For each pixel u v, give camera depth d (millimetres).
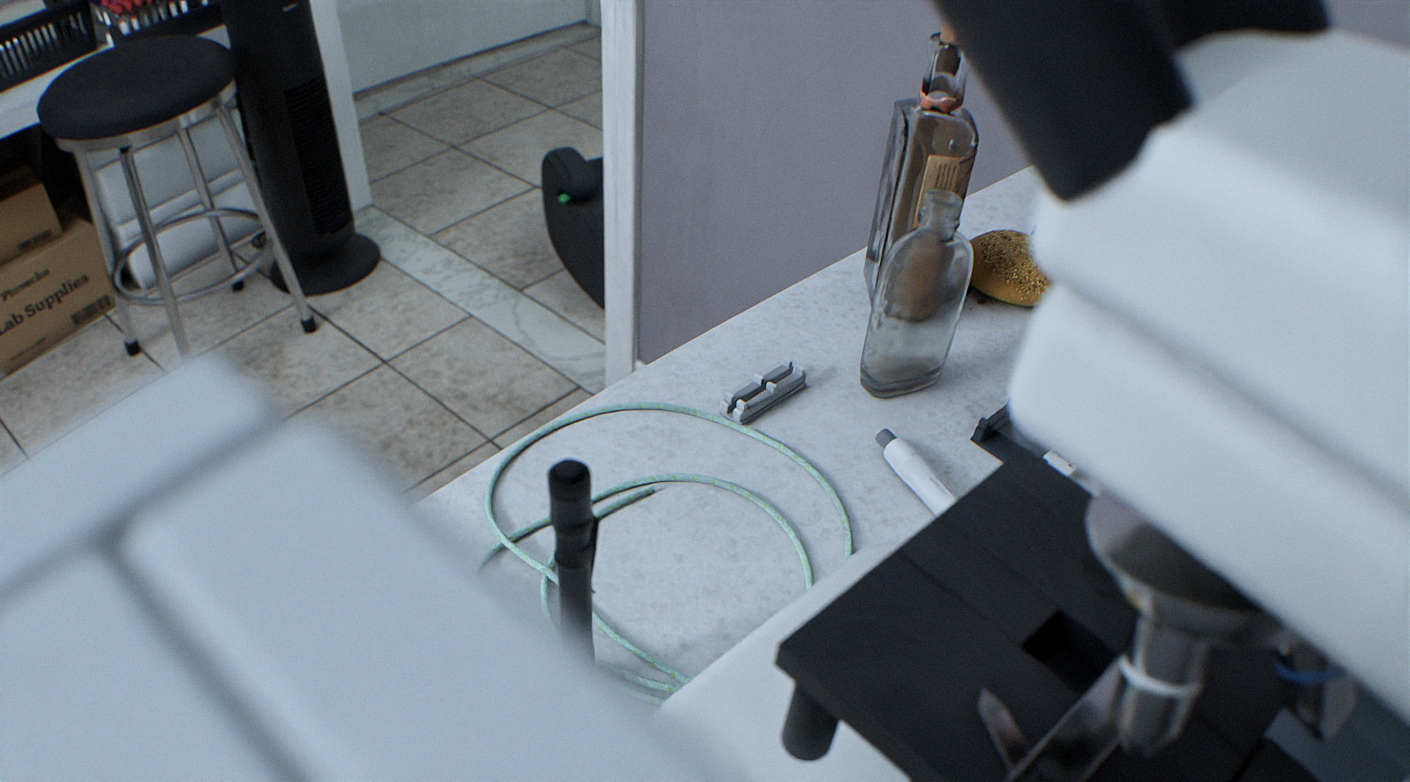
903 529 535
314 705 78
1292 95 156
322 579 84
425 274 1915
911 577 318
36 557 90
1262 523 184
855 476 556
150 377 1794
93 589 85
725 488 550
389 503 88
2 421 1765
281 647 81
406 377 1751
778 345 615
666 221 1283
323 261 1895
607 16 1085
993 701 291
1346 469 167
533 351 1774
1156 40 147
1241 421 176
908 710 293
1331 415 154
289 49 1485
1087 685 314
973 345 617
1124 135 152
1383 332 139
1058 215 173
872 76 900
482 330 1811
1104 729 284
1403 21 572
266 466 91
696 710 409
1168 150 150
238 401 99
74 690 79
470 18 2401
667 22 1038
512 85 2380
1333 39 168
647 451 567
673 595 515
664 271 1356
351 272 1897
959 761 285
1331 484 168
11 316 1759
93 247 1796
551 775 74
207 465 96
